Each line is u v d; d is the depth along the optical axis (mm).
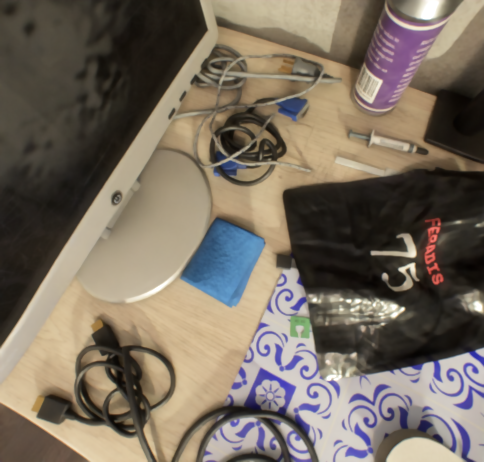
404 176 380
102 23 228
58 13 197
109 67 250
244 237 365
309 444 302
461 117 385
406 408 311
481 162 387
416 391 315
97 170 282
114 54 249
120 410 331
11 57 183
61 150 238
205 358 342
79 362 341
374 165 400
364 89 393
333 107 432
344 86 442
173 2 285
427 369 321
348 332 333
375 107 406
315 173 402
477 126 375
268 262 370
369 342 329
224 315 355
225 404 325
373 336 328
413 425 306
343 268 352
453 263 350
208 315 356
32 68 194
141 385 338
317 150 413
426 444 283
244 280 361
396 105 426
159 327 356
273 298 356
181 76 336
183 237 374
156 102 320
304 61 458
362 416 312
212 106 448
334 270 347
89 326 362
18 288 249
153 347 350
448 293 341
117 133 287
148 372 342
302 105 414
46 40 196
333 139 416
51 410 326
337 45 454
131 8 246
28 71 193
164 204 386
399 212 364
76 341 357
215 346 345
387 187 383
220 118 440
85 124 251
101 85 250
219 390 331
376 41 333
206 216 383
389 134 413
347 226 370
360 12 393
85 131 253
